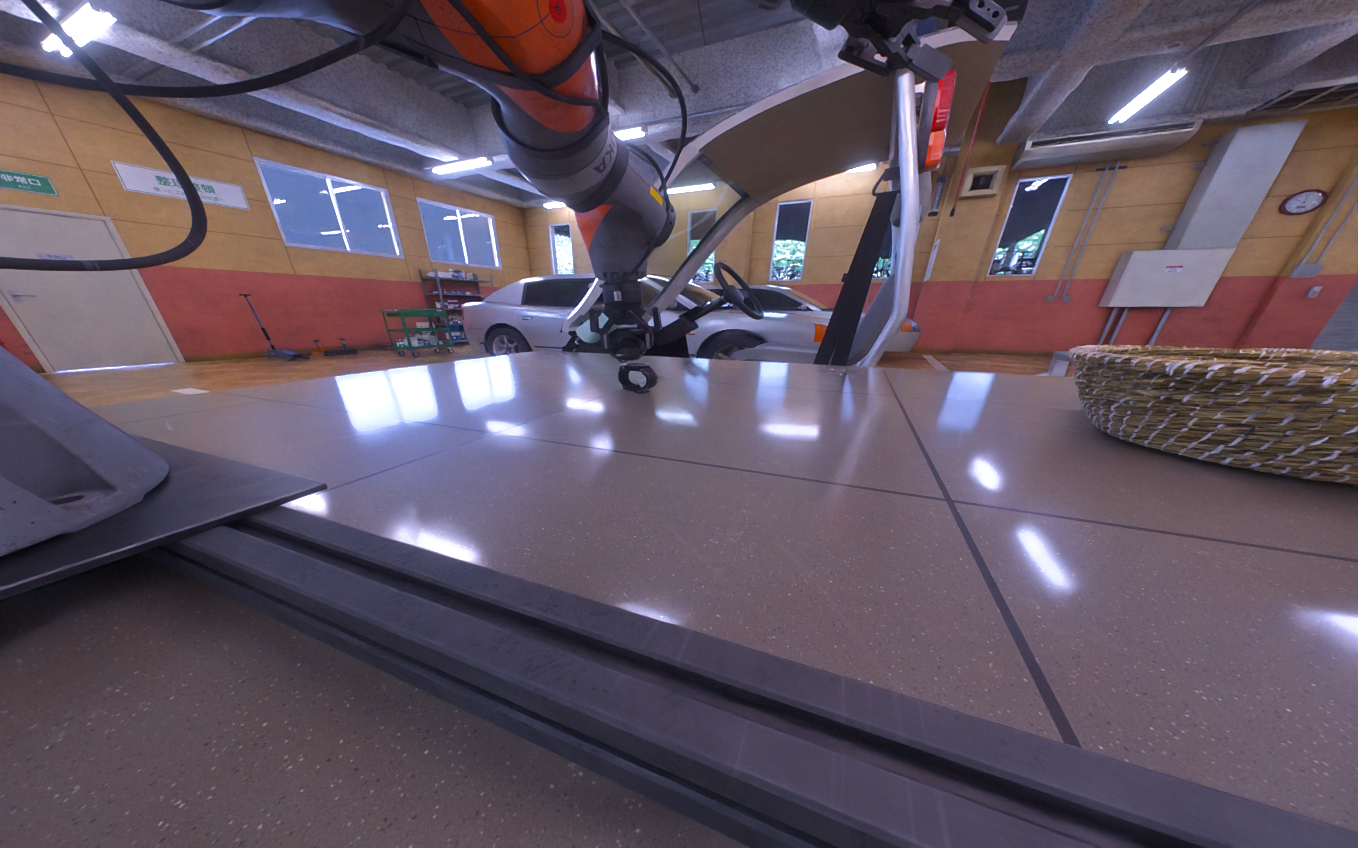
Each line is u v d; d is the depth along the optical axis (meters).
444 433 0.458
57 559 0.165
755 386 0.753
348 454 0.390
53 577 0.158
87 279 4.551
